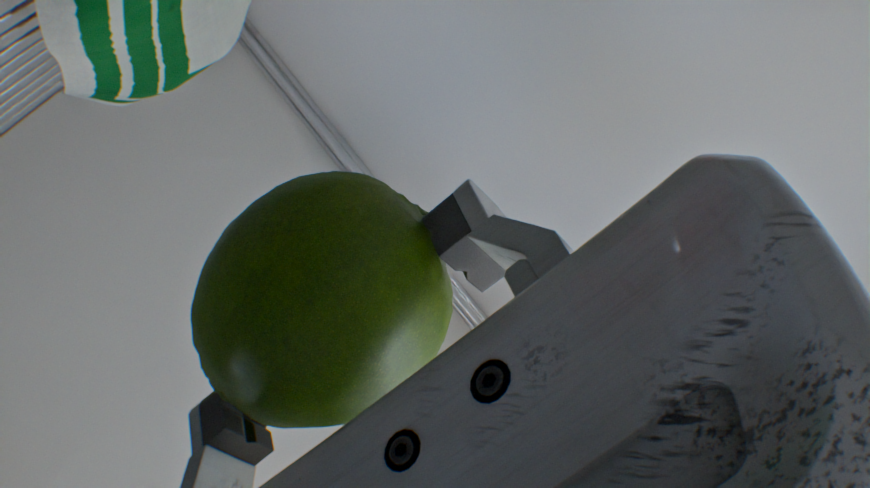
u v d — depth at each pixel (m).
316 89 0.863
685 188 0.127
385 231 0.168
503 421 0.125
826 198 0.567
